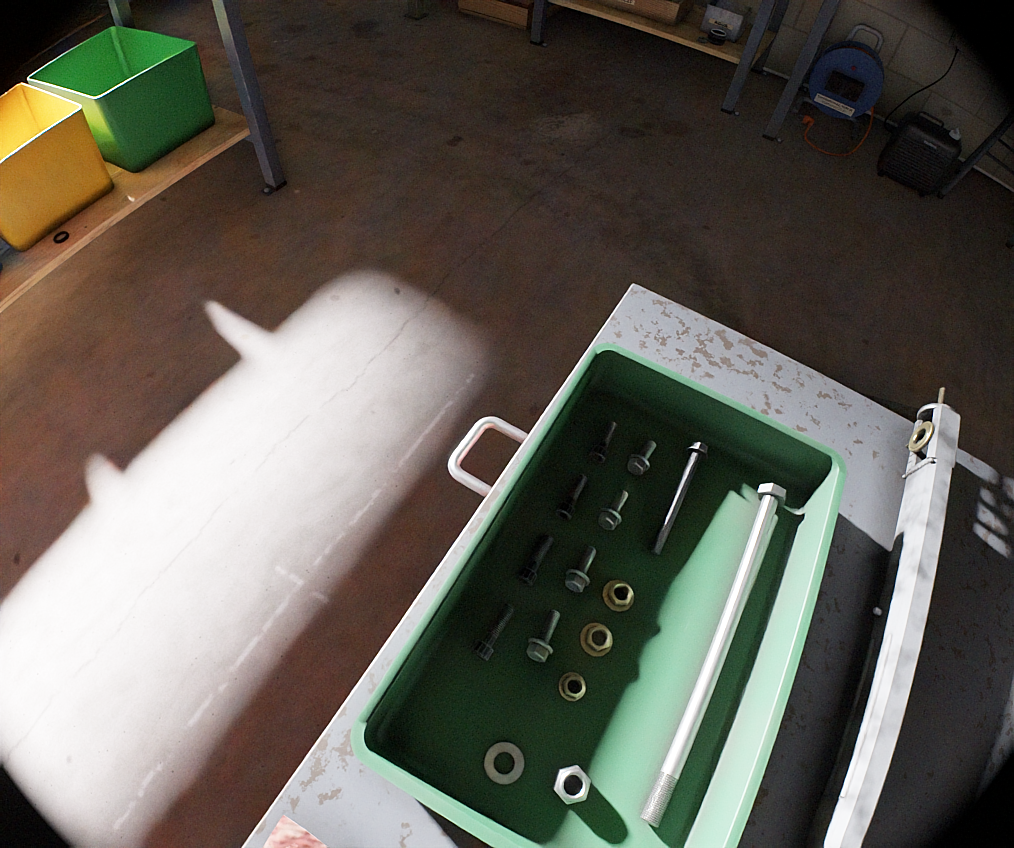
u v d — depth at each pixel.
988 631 0.357
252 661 0.806
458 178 1.467
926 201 1.636
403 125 1.595
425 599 0.350
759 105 1.855
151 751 0.722
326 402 1.061
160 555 0.879
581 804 0.291
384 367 1.115
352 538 0.922
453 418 1.062
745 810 0.254
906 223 1.549
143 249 1.257
